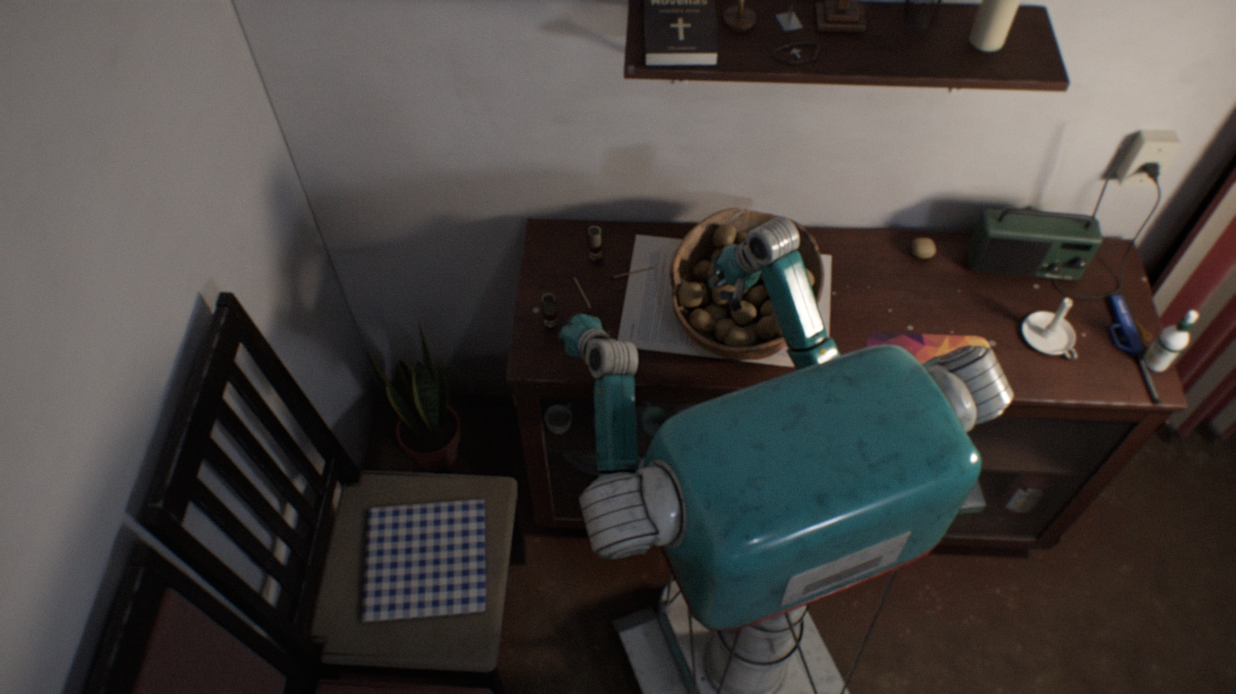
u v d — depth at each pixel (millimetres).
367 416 2752
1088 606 2477
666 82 1868
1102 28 1713
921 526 1380
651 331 1991
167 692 1446
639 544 1314
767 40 1636
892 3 1688
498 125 1983
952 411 1361
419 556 2081
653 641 2308
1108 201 2062
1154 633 2435
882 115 1905
